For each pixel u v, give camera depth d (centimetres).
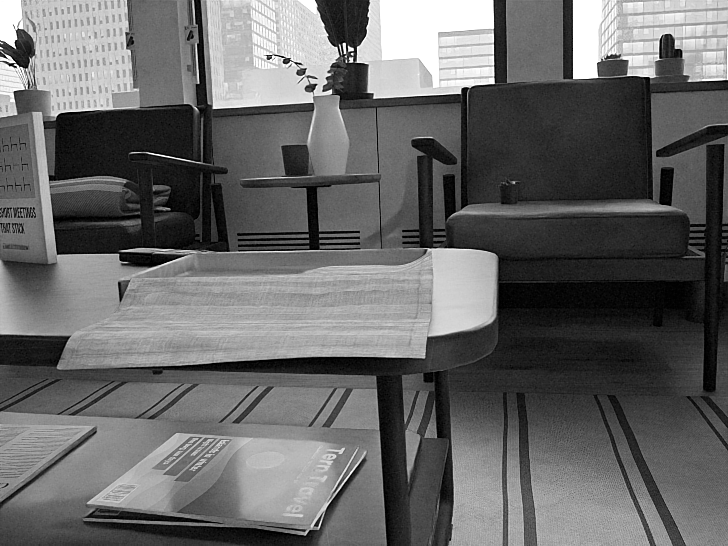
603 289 237.4
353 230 250.0
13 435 99.3
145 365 49.9
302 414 144.9
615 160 192.2
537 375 166.5
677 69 221.2
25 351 54.4
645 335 199.6
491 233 154.5
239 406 151.1
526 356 183.3
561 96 196.8
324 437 96.6
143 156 170.4
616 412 137.5
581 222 149.8
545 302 242.2
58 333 54.4
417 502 79.6
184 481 81.2
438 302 60.9
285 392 158.7
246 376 175.4
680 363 170.7
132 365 50.1
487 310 56.7
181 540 70.2
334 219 250.8
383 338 48.5
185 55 272.2
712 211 144.6
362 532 70.6
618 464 114.3
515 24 241.2
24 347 54.3
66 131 229.4
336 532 70.8
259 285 60.6
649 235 146.5
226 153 255.0
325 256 80.3
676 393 149.0
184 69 271.3
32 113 96.9
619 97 193.4
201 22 276.4
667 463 113.7
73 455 93.1
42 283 82.0
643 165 191.2
